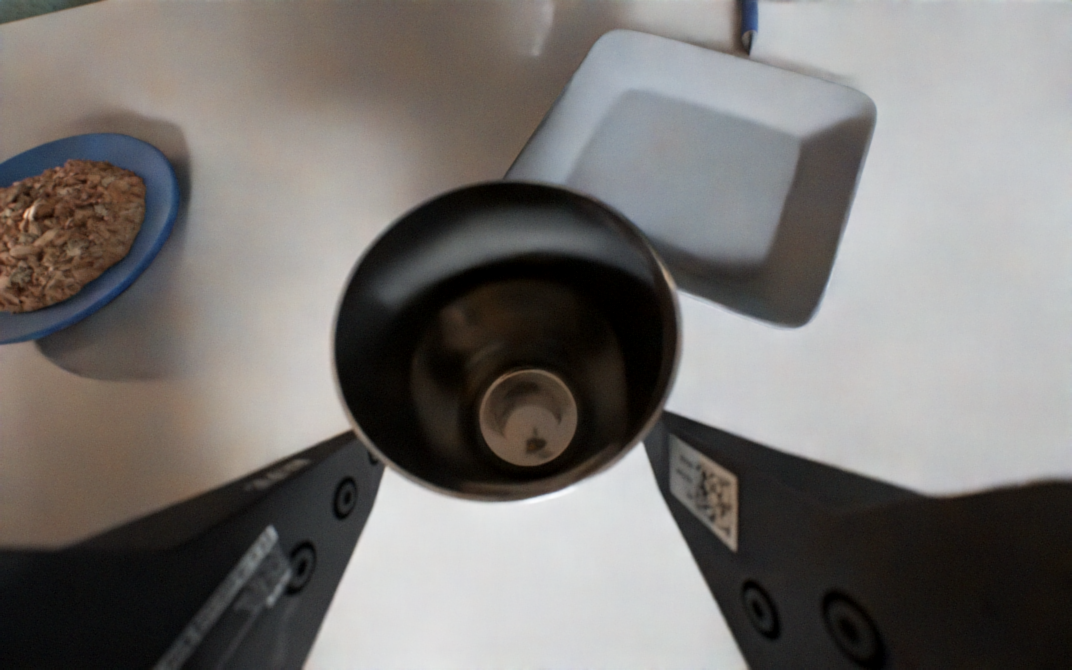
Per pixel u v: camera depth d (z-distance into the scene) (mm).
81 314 202
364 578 165
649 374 96
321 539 74
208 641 51
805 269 187
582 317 141
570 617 157
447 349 147
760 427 180
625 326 117
